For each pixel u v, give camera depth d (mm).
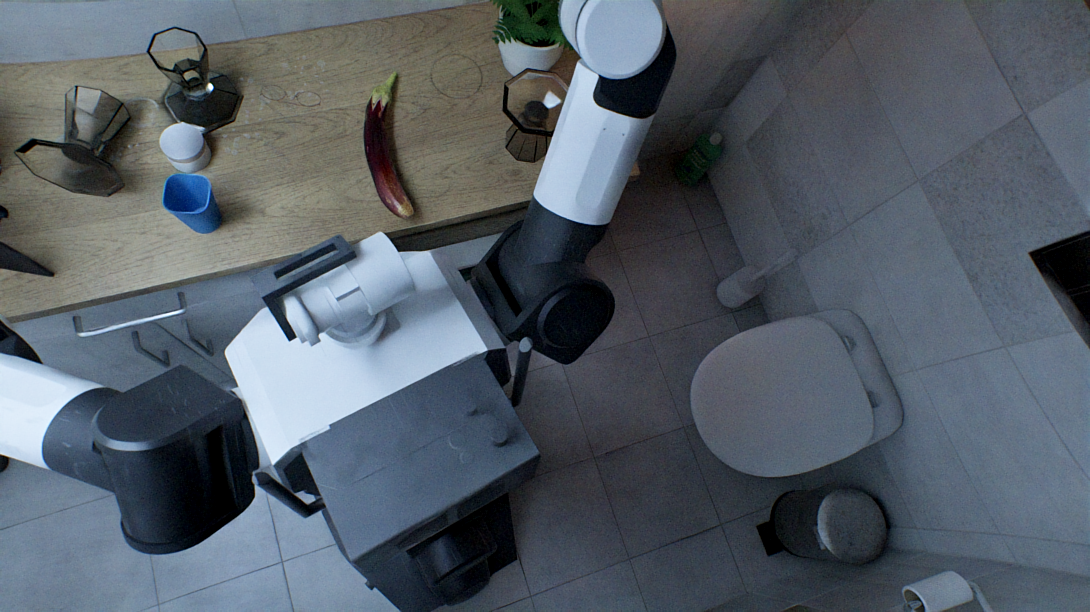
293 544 1789
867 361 1746
